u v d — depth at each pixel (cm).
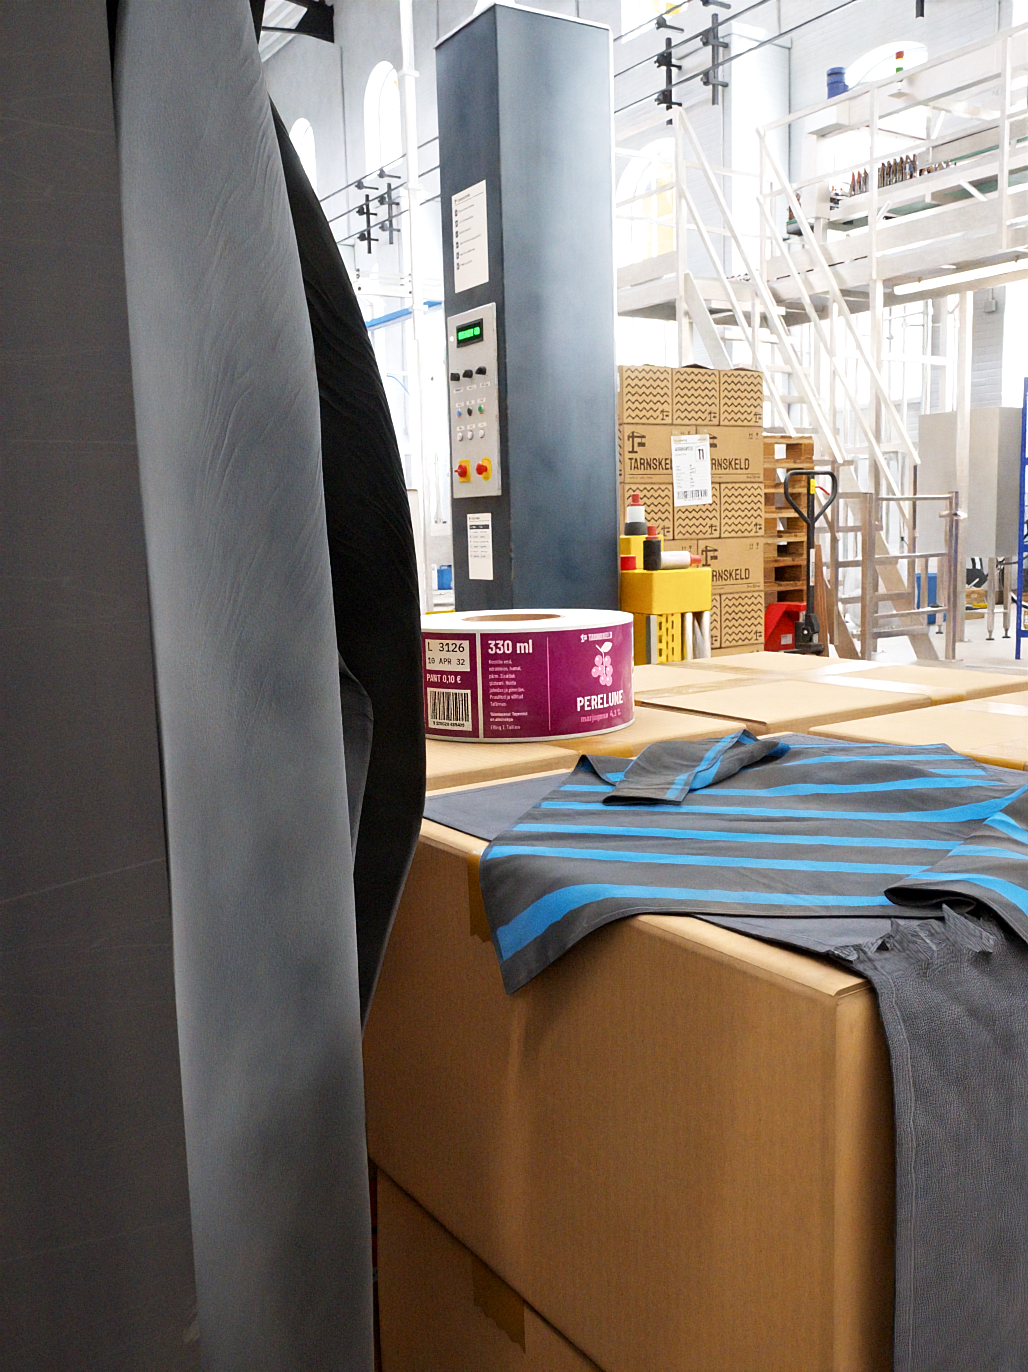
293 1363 44.2
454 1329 67.2
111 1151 29.8
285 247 43.4
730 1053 45.4
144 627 29.0
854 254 831.3
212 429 38.6
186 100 36.5
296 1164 44.5
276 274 42.6
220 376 39.1
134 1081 30.0
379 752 55.0
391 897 57.4
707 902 49.9
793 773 70.6
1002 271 797.2
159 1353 31.1
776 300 893.1
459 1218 64.5
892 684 113.4
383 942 57.9
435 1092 65.4
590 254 382.6
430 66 2202.3
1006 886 47.5
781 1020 42.9
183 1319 31.3
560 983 54.4
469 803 69.5
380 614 52.7
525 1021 57.2
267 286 41.9
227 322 39.5
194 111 37.1
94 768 28.7
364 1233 50.3
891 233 804.9
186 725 36.0
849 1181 42.0
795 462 720.7
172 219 35.4
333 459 51.5
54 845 28.3
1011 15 1174.5
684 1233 48.8
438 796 71.6
